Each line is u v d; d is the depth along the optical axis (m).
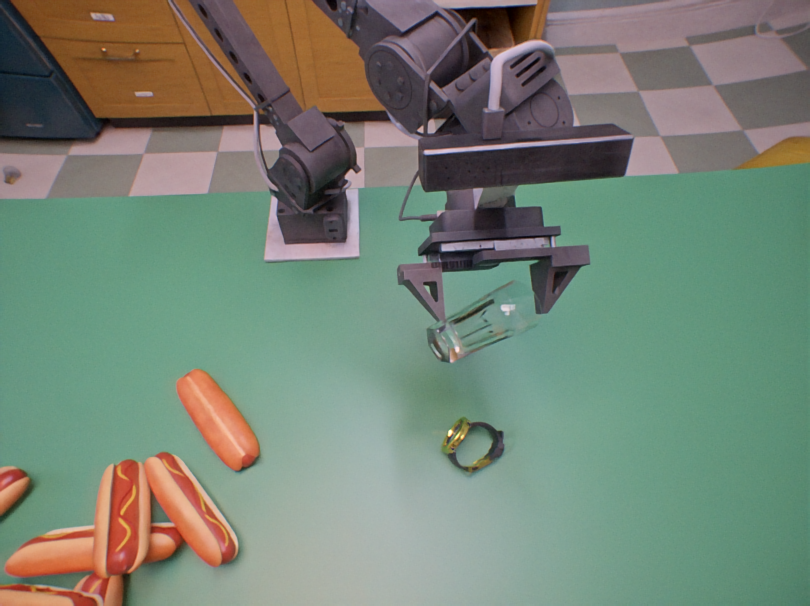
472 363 0.648
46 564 0.498
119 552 0.454
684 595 0.509
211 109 1.964
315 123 0.611
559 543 0.531
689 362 0.644
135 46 1.749
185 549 0.536
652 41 2.383
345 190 0.766
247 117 2.081
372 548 0.532
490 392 0.626
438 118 2.108
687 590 0.511
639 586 0.511
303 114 0.608
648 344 0.659
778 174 0.825
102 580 0.500
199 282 0.730
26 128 1.964
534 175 0.297
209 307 0.706
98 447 0.599
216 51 1.773
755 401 0.615
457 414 0.611
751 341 0.659
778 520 0.547
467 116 0.369
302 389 0.633
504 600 0.504
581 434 0.594
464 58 0.404
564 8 2.255
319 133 0.610
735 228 0.766
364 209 0.806
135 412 0.621
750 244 0.748
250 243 0.770
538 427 0.600
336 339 0.672
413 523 0.544
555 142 0.287
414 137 0.425
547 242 0.398
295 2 1.631
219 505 0.559
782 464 0.576
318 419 0.611
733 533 0.538
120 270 0.746
